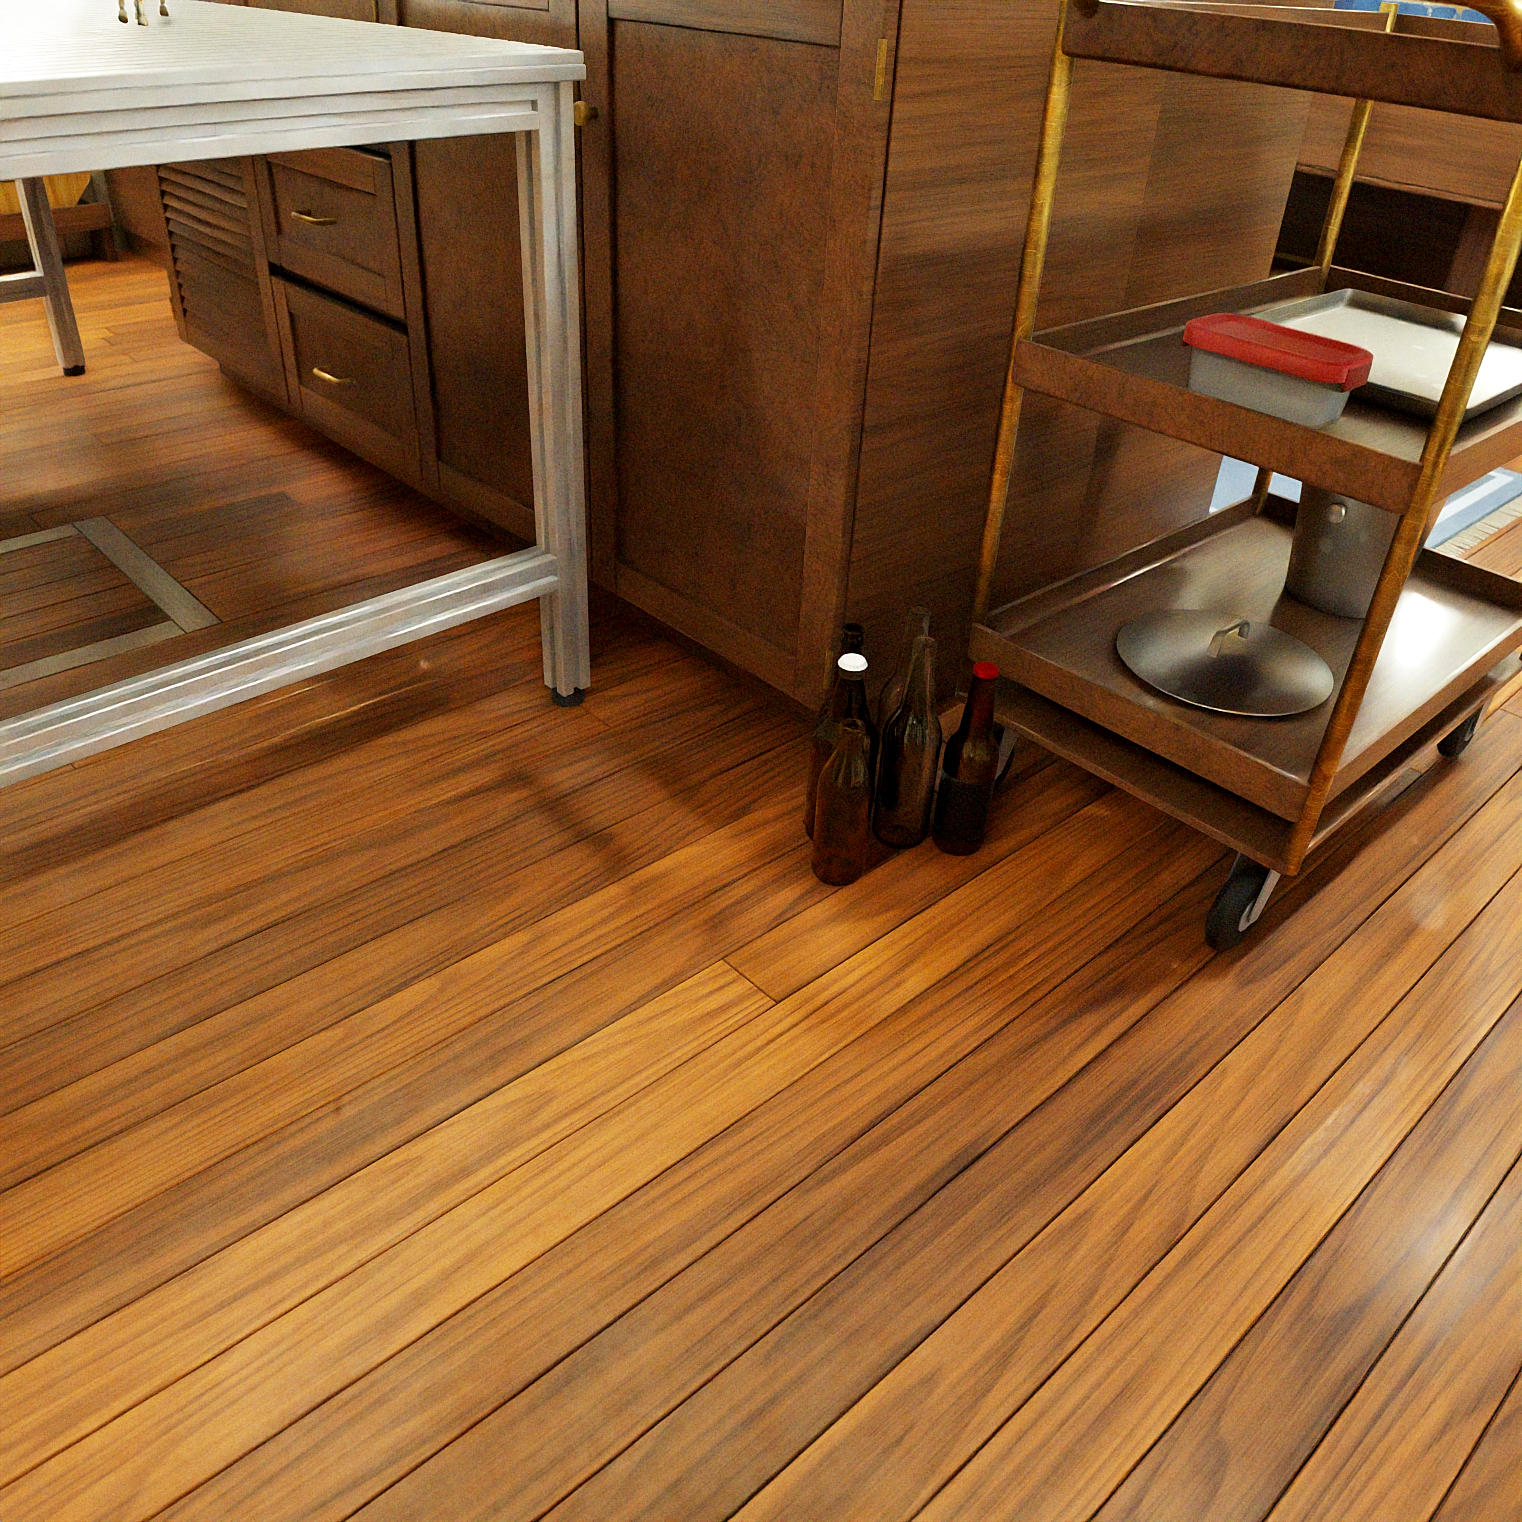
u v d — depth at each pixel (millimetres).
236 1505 821
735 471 1491
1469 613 1590
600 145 1447
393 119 1168
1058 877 1424
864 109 1155
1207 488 1974
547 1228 1015
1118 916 1372
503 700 1682
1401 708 1378
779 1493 848
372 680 1709
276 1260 977
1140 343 1380
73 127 976
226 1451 850
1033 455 1576
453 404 1927
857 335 1264
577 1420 884
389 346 1999
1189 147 1523
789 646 1535
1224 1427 898
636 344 1542
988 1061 1188
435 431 1990
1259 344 1148
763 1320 957
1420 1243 1036
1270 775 1202
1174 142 1496
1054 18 1245
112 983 1215
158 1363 900
